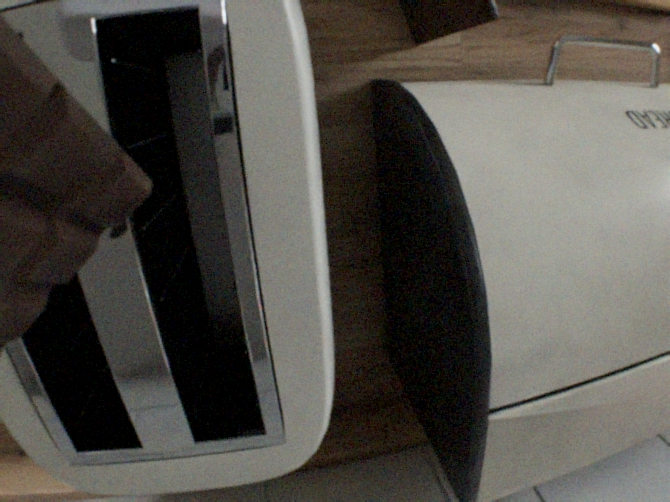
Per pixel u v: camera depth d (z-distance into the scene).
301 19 0.127
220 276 0.216
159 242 0.160
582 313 0.210
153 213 0.156
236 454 0.175
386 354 0.406
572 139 0.233
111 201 0.076
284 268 0.147
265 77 0.122
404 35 0.299
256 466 0.180
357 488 0.340
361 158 0.328
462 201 0.201
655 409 0.252
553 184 0.216
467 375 0.207
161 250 0.162
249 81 0.121
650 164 0.231
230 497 0.336
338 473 0.357
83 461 0.159
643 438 0.263
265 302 0.150
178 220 0.196
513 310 0.201
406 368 0.335
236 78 0.120
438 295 0.234
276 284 0.148
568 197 0.214
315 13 0.280
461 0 0.212
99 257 0.130
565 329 0.208
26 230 0.057
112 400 0.192
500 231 0.203
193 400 0.178
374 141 0.325
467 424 0.215
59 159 0.053
